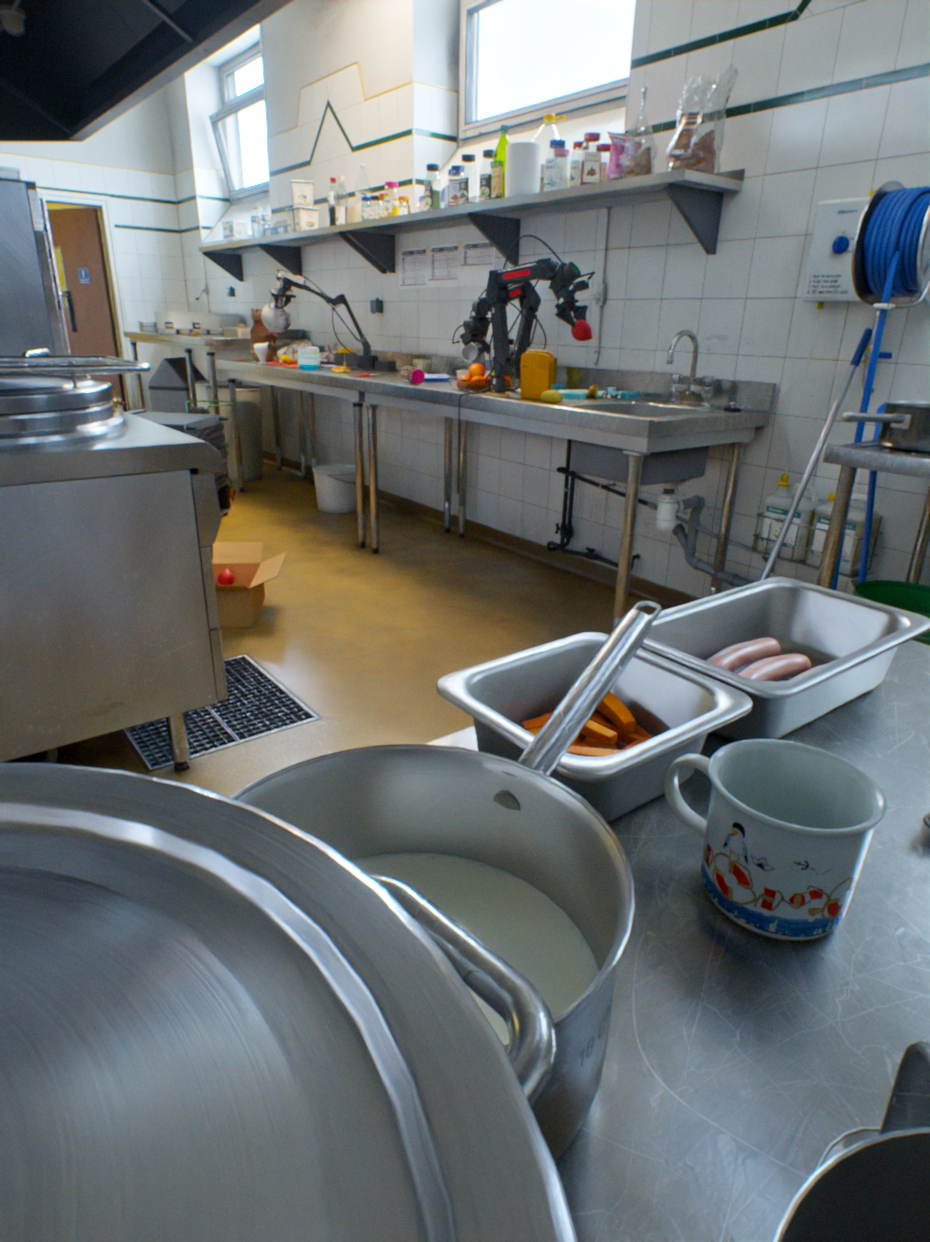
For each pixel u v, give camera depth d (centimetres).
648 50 292.4
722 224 283.9
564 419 271.5
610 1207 28.1
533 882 39.2
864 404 225.8
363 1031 12.3
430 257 424.6
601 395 320.4
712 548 318.5
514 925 36.8
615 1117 31.3
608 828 33.2
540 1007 15.7
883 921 42.1
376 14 417.6
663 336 315.1
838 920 40.3
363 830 40.4
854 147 242.9
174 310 728.5
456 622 320.4
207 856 15.8
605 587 367.7
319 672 272.1
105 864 15.9
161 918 14.5
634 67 298.8
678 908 42.6
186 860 16.0
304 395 582.2
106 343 721.4
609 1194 28.5
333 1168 10.3
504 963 16.7
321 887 14.7
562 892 37.4
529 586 366.4
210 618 199.0
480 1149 10.1
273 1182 10.1
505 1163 9.9
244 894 15.1
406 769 39.5
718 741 60.0
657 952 39.6
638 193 303.6
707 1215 27.9
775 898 39.1
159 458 178.3
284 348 531.7
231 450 569.5
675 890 44.0
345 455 551.5
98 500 173.1
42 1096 10.7
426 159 422.7
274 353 505.5
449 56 413.1
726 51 268.7
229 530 449.3
